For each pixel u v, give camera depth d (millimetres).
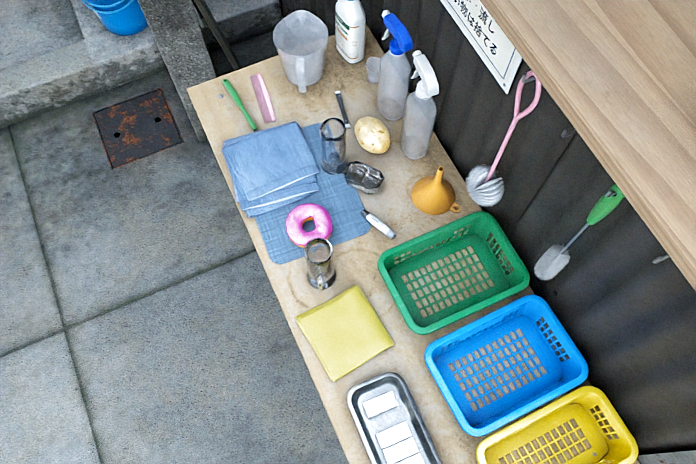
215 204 2109
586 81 509
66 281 2002
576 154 871
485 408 1085
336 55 1421
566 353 1076
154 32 1671
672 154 478
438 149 1311
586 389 1029
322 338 1137
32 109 2241
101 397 1846
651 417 990
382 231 1209
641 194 464
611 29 531
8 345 1917
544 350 1125
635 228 807
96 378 1870
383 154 1308
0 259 2039
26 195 2138
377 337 1127
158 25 1656
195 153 2196
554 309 1156
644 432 1013
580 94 503
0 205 2123
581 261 980
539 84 782
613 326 986
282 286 1189
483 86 1043
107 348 1908
